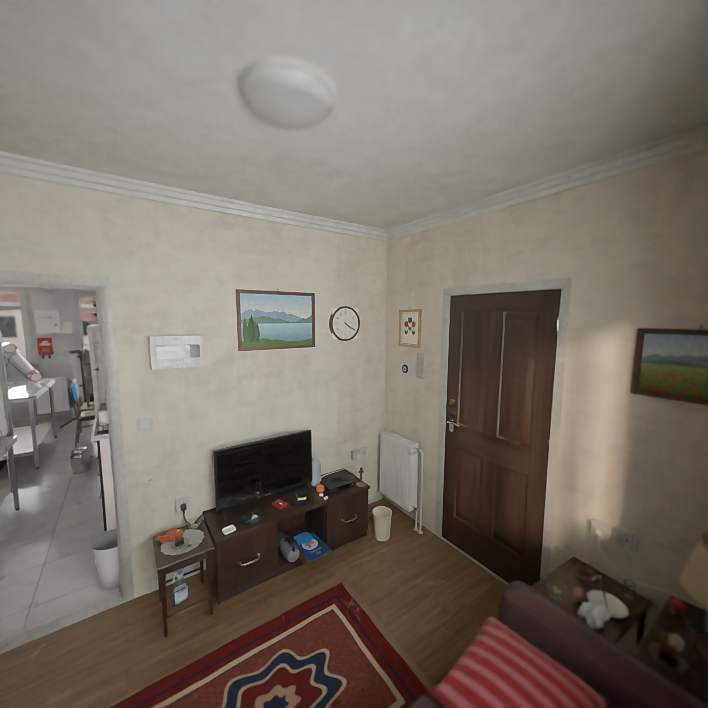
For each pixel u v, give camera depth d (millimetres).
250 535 2201
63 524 2985
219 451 2264
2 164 1655
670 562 1605
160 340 2081
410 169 1764
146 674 1752
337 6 851
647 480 1650
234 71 1073
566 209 1857
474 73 1078
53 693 1677
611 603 1587
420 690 1669
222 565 2116
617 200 1672
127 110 1285
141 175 1870
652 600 1672
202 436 2339
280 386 2631
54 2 857
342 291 2866
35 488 3603
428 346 2754
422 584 2314
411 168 1753
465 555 2595
